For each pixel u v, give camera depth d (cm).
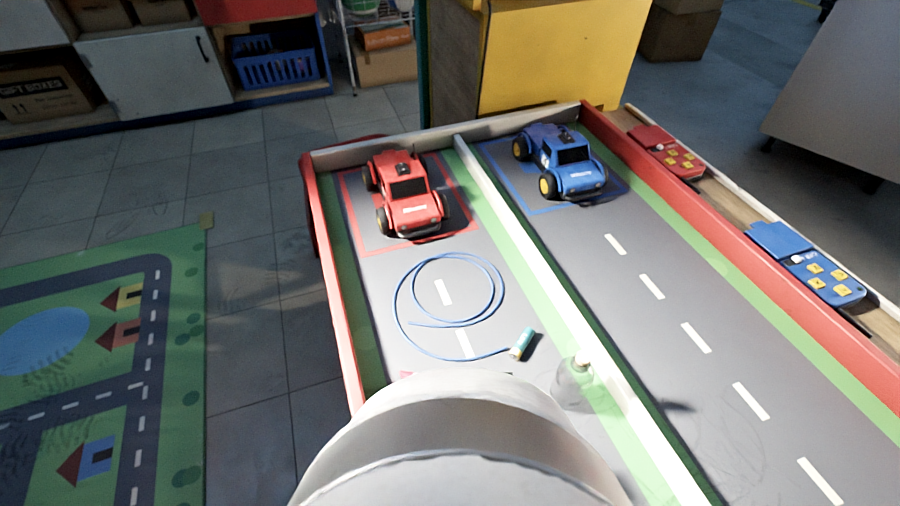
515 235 69.0
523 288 63.9
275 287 142.3
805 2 324.9
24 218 167.7
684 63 255.1
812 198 169.5
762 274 62.1
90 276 146.1
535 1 81.8
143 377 120.2
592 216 74.6
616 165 84.7
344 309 58.4
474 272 66.2
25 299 139.7
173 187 179.8
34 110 198.4
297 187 178.7
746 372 54.2
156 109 204.8
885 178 159.7
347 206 77.3
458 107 104.0
